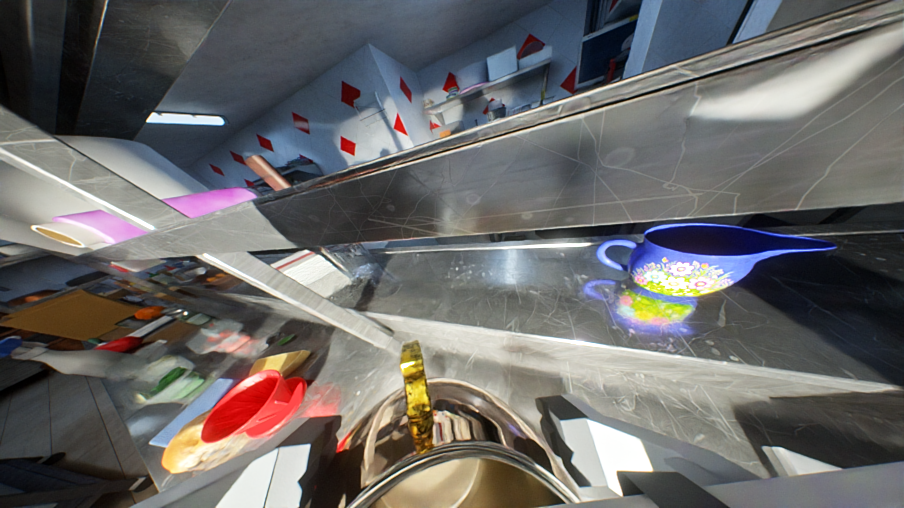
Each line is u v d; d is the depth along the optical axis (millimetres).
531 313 292
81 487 761
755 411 218
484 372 326
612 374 281
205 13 287
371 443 54
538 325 271
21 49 275
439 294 387
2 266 1911
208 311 820
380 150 2127
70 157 139
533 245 461
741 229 209
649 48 1077
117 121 479
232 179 3226
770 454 191
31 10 233
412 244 1589
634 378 270
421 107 2215
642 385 261
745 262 189
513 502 81
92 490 778
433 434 52
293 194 76
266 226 102
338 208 74
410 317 348
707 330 215
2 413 1649
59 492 726
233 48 1182
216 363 513
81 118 434
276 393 316
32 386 1913
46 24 250
